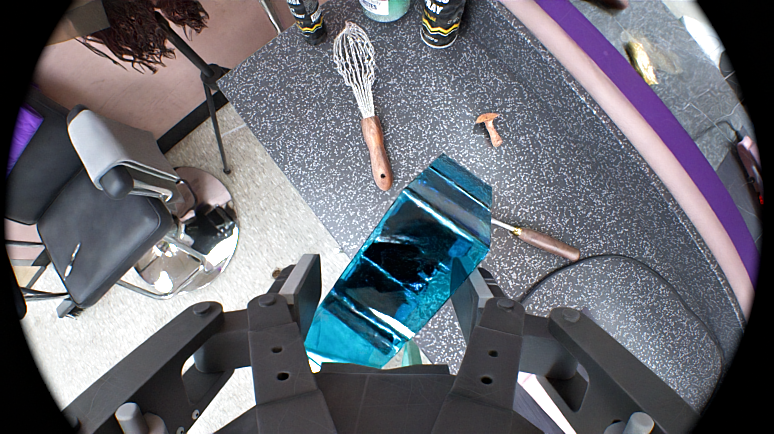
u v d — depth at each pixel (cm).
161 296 115.4
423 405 6.6
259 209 140.9
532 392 45.9
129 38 54.6
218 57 122.3
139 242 91.4
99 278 90.0
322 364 7.8
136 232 90.7
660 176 44.2
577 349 8.2
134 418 5.8
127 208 91.5
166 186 103.8
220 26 110.8
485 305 10.1
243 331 9.5
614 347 7.9
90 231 91.6
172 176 91.9
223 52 121.9
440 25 50.8
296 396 5.9
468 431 5.0
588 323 9.0
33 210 87.7
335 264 137.2
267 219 140.3
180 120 136.5
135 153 80.4
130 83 103.9
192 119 140.7
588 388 7.7
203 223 138.0
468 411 5.4
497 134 53.2
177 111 130.9
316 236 138.8
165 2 54.4
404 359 112.4
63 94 87.4
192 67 117.7
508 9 48.2
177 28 99.6
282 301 10.2
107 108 104.9
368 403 6.6
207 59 119.4
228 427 5.9
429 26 52.3
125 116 113.7
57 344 137.7
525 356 9.6
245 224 140.4
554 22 42.6
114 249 90.1
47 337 138.3
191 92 127.8
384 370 7.7
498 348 7.4
